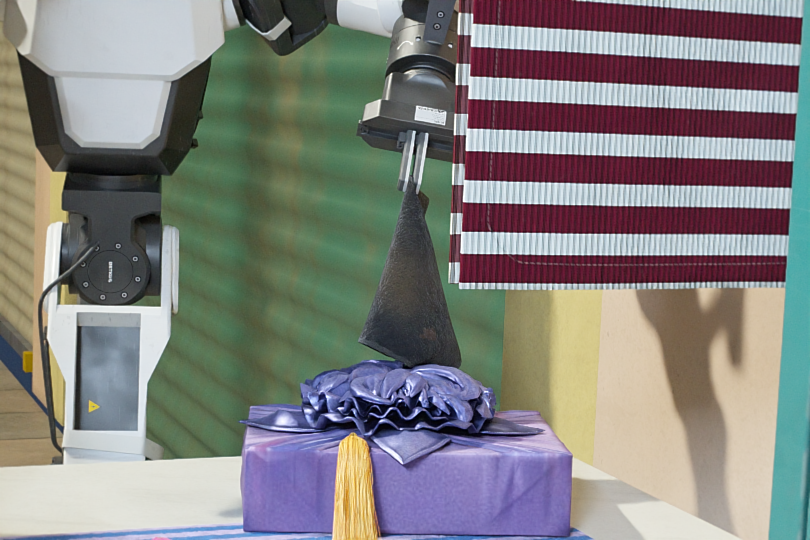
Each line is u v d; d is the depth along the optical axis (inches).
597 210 44.56
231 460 71.03
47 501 63.13
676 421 72.30
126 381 86.45
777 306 65.22
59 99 82.90
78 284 86.76
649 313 74.41
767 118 46.46
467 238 43.48
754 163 46.49
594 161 44.35
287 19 85.61
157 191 86.05
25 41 81.37
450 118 67.51
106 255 86.47
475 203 43.42
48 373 88.06
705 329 70.10
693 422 71.01
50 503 62.87
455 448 60.30
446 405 60.96
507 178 43.59
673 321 72.50
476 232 43.53
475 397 61.71
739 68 45.91
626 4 44.17
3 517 60.65
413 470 59.59
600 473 71.41
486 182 43.43
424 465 59.60
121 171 85.65
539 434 63.65
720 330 69.03
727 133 46.02
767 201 46.79
